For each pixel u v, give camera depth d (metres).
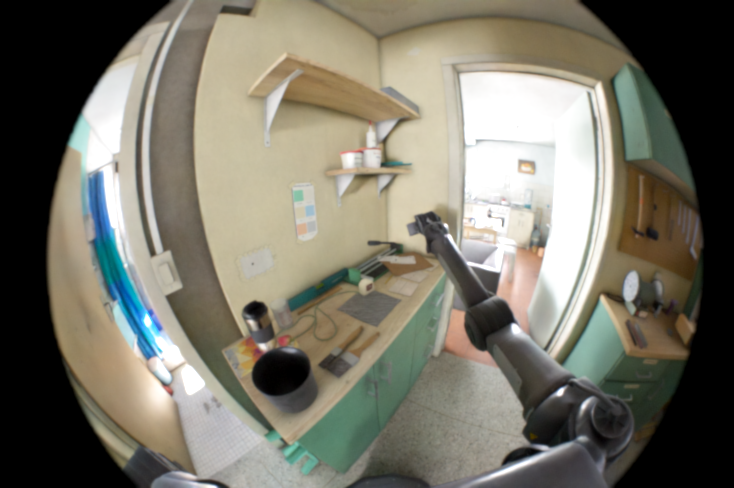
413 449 0.791
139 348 0.767
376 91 0.583
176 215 0.404
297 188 0.711
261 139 0.531
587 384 0.100
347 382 0.466
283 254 0.724
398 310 0.759
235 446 0.667
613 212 0.461
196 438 0.583
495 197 3.868
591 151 0.535
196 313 0.502
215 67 0.275
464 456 0.682
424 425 0.938
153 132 0.240
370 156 0.814
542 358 0.177
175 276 0.370
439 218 0.602
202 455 0.485
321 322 0.706
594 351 0.511
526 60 0.432
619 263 0.492
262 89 0.414
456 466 0.634
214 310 0.565
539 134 2.316
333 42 0.575
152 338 0.960
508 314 0.297
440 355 1.484
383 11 0.494
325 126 0.737
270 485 0.490
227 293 0.548
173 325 0.372
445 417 0.967
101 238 0.433
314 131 0.700
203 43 0.195
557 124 0.954
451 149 0.906
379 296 0.856
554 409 0.104
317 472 0.643
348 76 0.460
